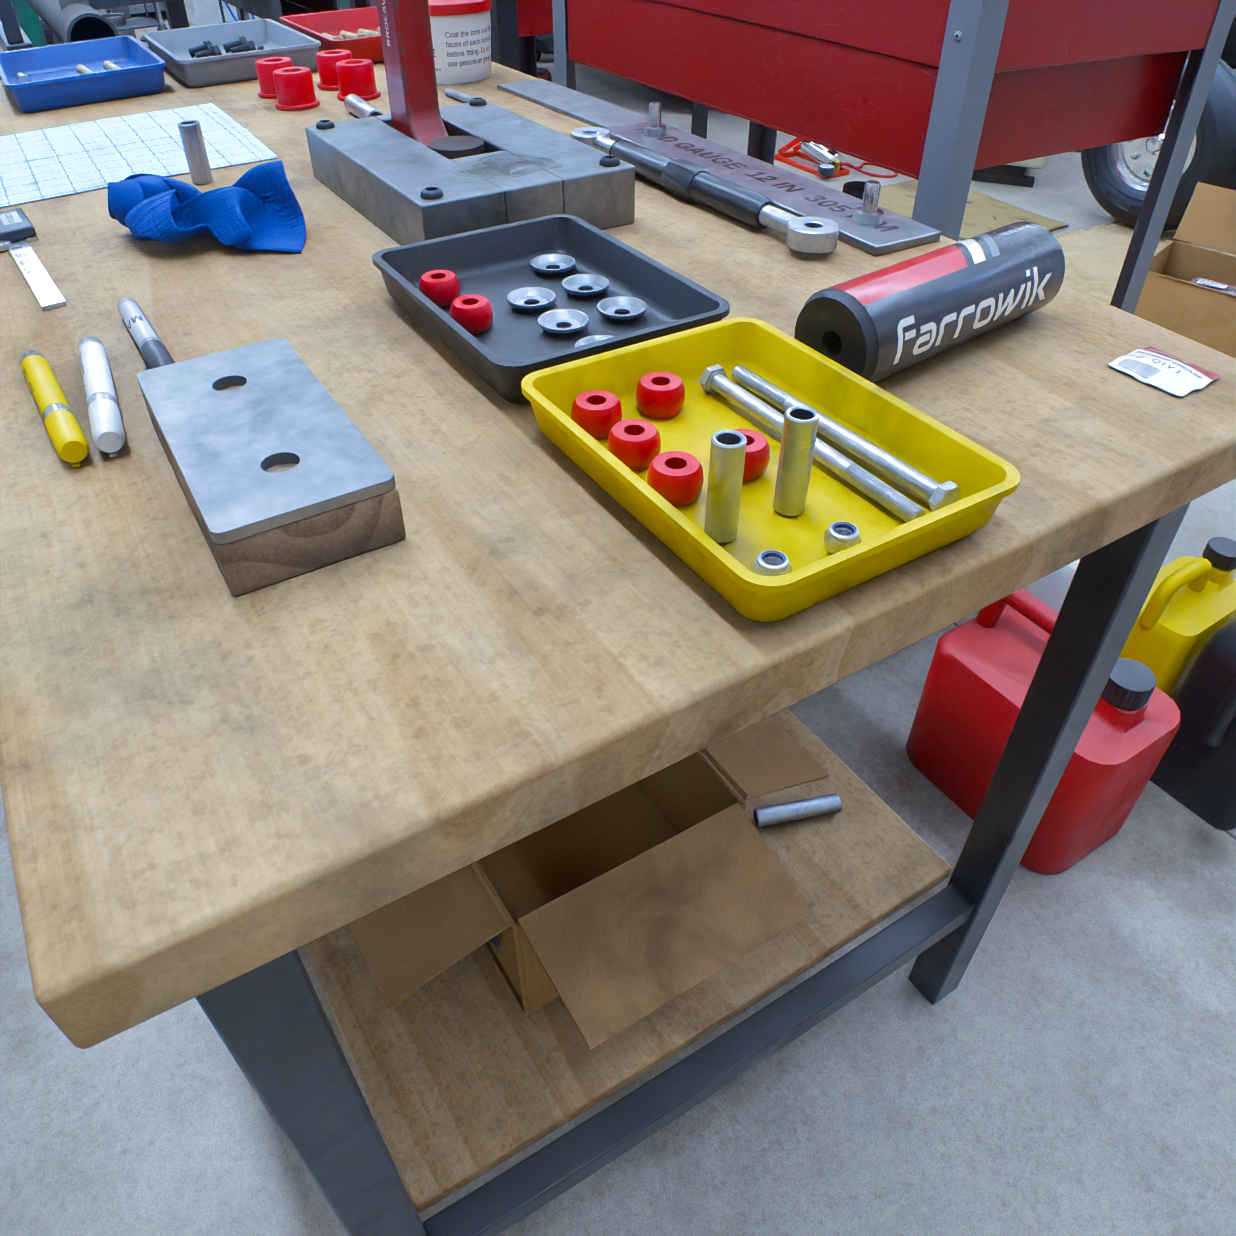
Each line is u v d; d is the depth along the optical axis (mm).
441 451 489
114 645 376
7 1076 953
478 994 807
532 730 343
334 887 305
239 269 684
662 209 782
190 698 354
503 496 457
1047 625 1087
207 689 358
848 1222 859
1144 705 1023
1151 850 1172
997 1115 931
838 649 393
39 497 458
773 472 468
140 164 895
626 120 992
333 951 836
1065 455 488
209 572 412
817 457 467
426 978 684
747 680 369
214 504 393
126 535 433
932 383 548
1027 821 812
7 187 850
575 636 381
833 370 496
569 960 692
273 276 673
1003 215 3002
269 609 394
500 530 436
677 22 1156
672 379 505
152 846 303
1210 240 2374
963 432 505
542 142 778
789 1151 908
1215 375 556
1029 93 944
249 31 1363
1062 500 456
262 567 397
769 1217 863
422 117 813
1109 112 1027
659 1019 790
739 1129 924
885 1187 882
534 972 758
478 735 341
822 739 1316
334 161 786
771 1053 809
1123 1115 928
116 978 275
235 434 437
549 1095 742
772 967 826
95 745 336
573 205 716
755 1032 800
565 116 1025
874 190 720
